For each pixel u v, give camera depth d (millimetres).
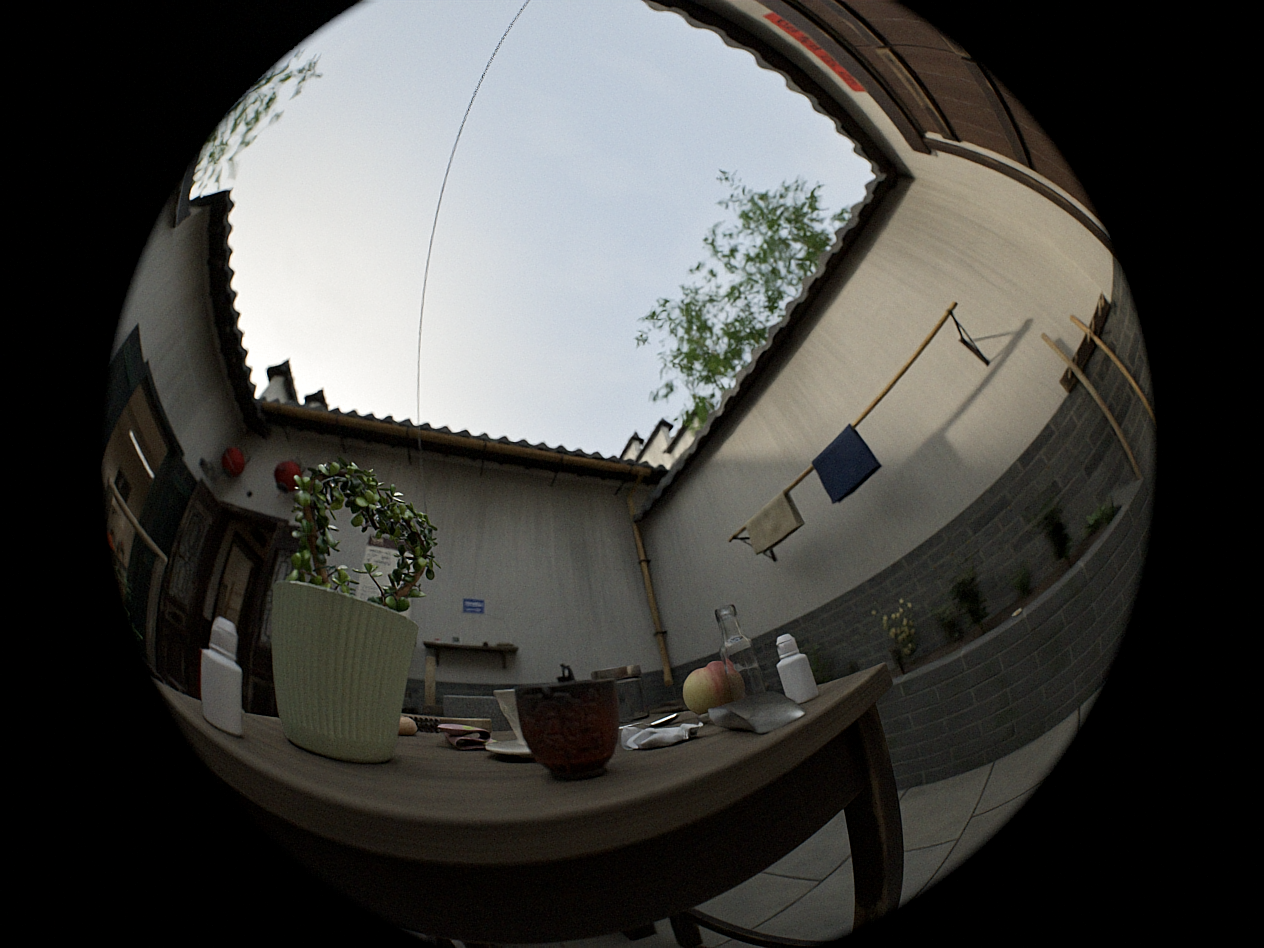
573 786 126
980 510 880
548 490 3615
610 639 2730
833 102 844
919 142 660
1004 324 758
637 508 4002
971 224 790
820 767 156
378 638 165
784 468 2044
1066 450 485
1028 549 616
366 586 2020
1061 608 255
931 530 1096
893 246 1305
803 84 776
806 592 1694
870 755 159
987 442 880
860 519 1478
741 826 113
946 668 563
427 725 350
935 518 1088
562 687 168
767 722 195
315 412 2273
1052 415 557
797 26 364
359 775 81
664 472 4112
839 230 1542
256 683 893
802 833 108
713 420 2741
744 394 2504
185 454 1003
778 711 201
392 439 2882
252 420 1985
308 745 81
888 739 622
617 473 4058
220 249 741
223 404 1545
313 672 114
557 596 2821
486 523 3004
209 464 1390
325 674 120
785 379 2126
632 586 3225
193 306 752
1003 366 792
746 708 239
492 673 2099
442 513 2845
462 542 2755
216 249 719
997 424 834
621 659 2628
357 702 127
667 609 2964
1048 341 510
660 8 490
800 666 242
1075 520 404
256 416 1934
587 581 3059
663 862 87
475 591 2509
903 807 346
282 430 2349
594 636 2692
